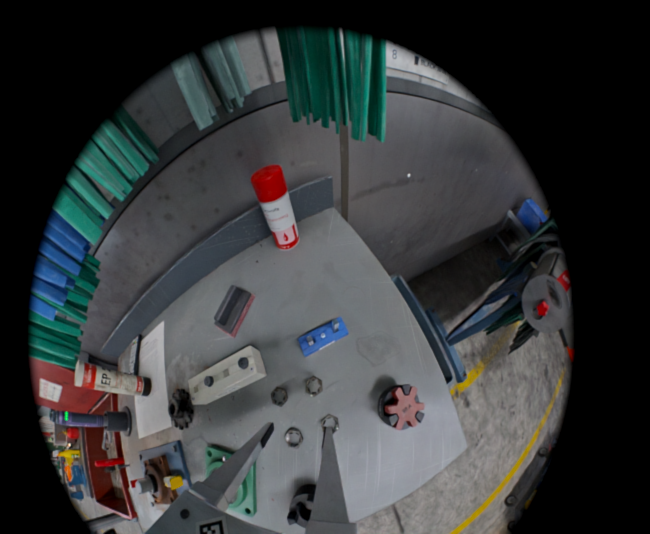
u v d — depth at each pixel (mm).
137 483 197
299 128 226
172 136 143
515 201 592
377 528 741
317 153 287
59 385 240
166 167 182
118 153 54
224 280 401
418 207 532
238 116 169
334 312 316
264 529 56
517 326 833
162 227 274
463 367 879
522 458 485
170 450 285
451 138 244
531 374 663
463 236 898
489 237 1146
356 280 327
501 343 865
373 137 267
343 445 246
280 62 100
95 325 313
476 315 943
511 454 560
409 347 268
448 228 738
